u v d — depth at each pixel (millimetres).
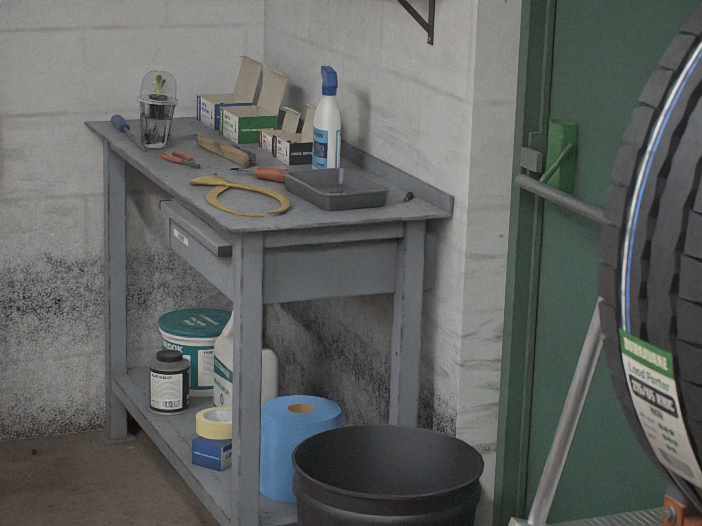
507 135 3535
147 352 4727
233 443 3625
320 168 3911
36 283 4550
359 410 4180
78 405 4687
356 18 4013
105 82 4481
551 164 3387
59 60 4417
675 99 1485
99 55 4455
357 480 3619
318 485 3292
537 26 3451
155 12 4484
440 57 3608
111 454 4558
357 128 4058
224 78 4607
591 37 3326
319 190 3757
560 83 3452
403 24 3769
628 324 1522
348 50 4073
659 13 3098
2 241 4483
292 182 3721
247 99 4469
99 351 4670
